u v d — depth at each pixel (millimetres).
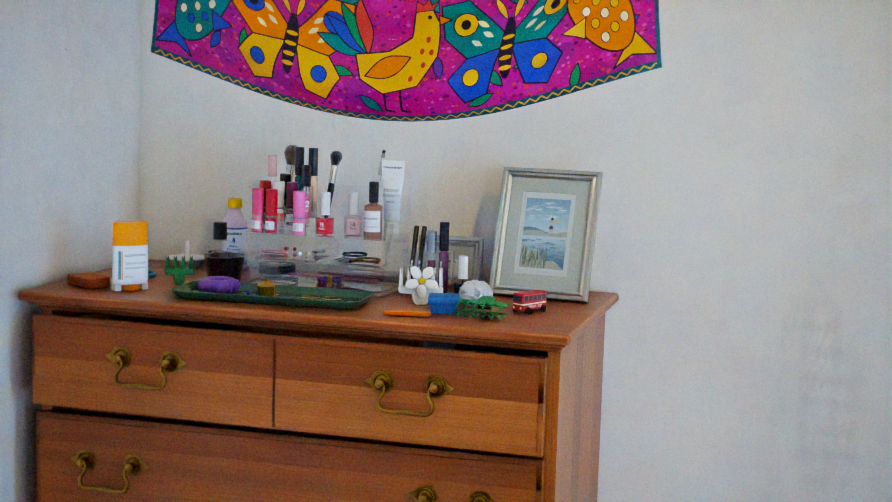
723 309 2667
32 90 2562
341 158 2708
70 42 2672
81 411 2639
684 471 2720
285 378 2378
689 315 2685
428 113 2764
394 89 2756
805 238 2613
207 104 2898
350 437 2419
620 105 2676
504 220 2631
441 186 2786
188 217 2936
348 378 2348
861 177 2575
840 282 2605
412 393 2322
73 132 2702
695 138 2646
